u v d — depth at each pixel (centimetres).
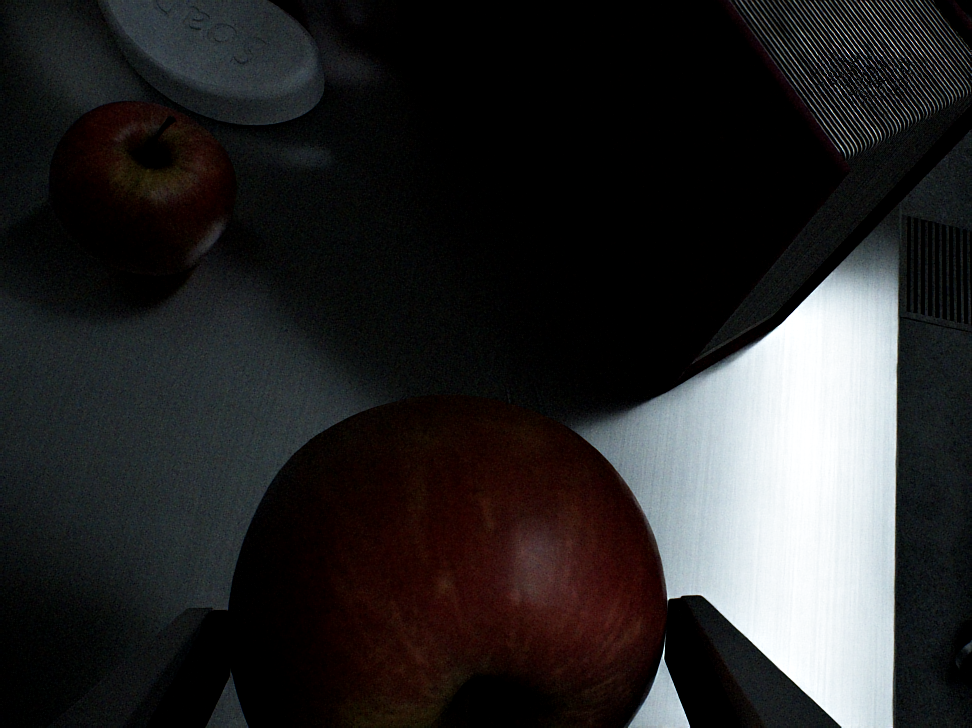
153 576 33.3
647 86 29.4
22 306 35.3
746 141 26.4
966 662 132.6
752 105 25.4
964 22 26.4
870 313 44.1
